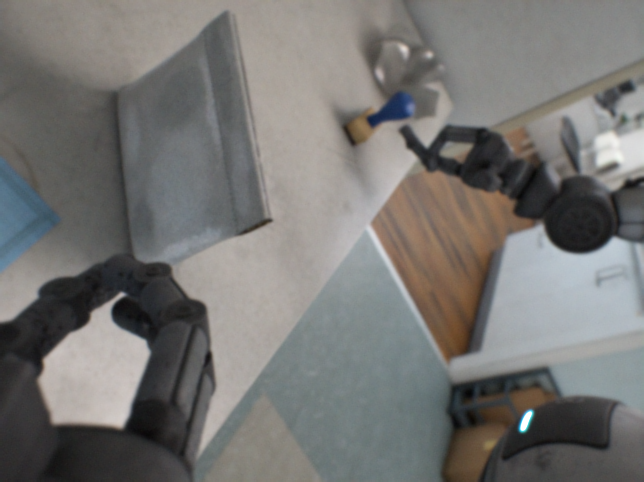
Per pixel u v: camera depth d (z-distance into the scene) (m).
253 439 1.544
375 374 2.155
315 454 1.729
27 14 0.293
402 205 2.886
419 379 2.427
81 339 0.259
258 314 0.362
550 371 2.425
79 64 0.310
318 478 1.705
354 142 0.551
